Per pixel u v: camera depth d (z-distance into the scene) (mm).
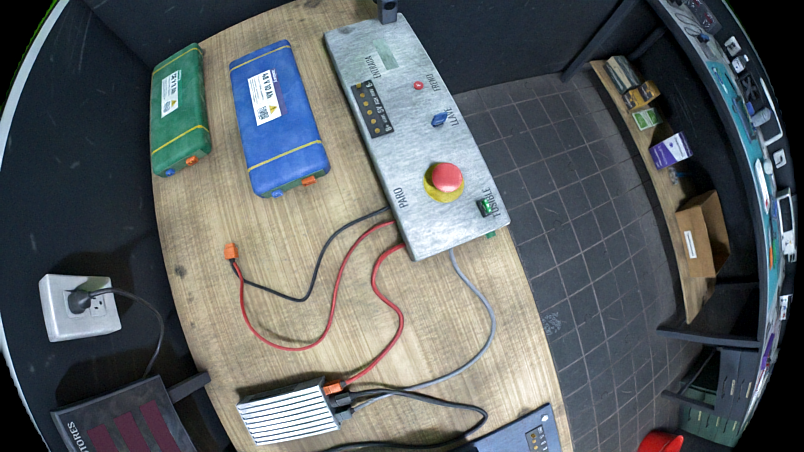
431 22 793
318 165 424
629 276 1225
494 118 1327
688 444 819
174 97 440
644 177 1310
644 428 1083
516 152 1304
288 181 424
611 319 1192
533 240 1244
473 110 1331
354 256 445
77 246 247
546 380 419
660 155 1085
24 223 143
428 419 409
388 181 406
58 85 199
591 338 1179
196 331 421
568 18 886
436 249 394
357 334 428
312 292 436
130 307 327
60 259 207
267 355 420
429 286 441
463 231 398
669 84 1079
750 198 471
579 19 897
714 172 966
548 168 1296
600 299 1207
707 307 1169
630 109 1172
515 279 444
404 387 417
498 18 839
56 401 114
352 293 437
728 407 476
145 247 410
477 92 1349
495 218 401
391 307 431
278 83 442
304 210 454
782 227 376
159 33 434
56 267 196
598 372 1152
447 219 400
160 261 443
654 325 1185
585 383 1144
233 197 456
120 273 328
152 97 442
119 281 320
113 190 352
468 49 996
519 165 1294
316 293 436
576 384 1144
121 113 393
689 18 521
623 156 1324
